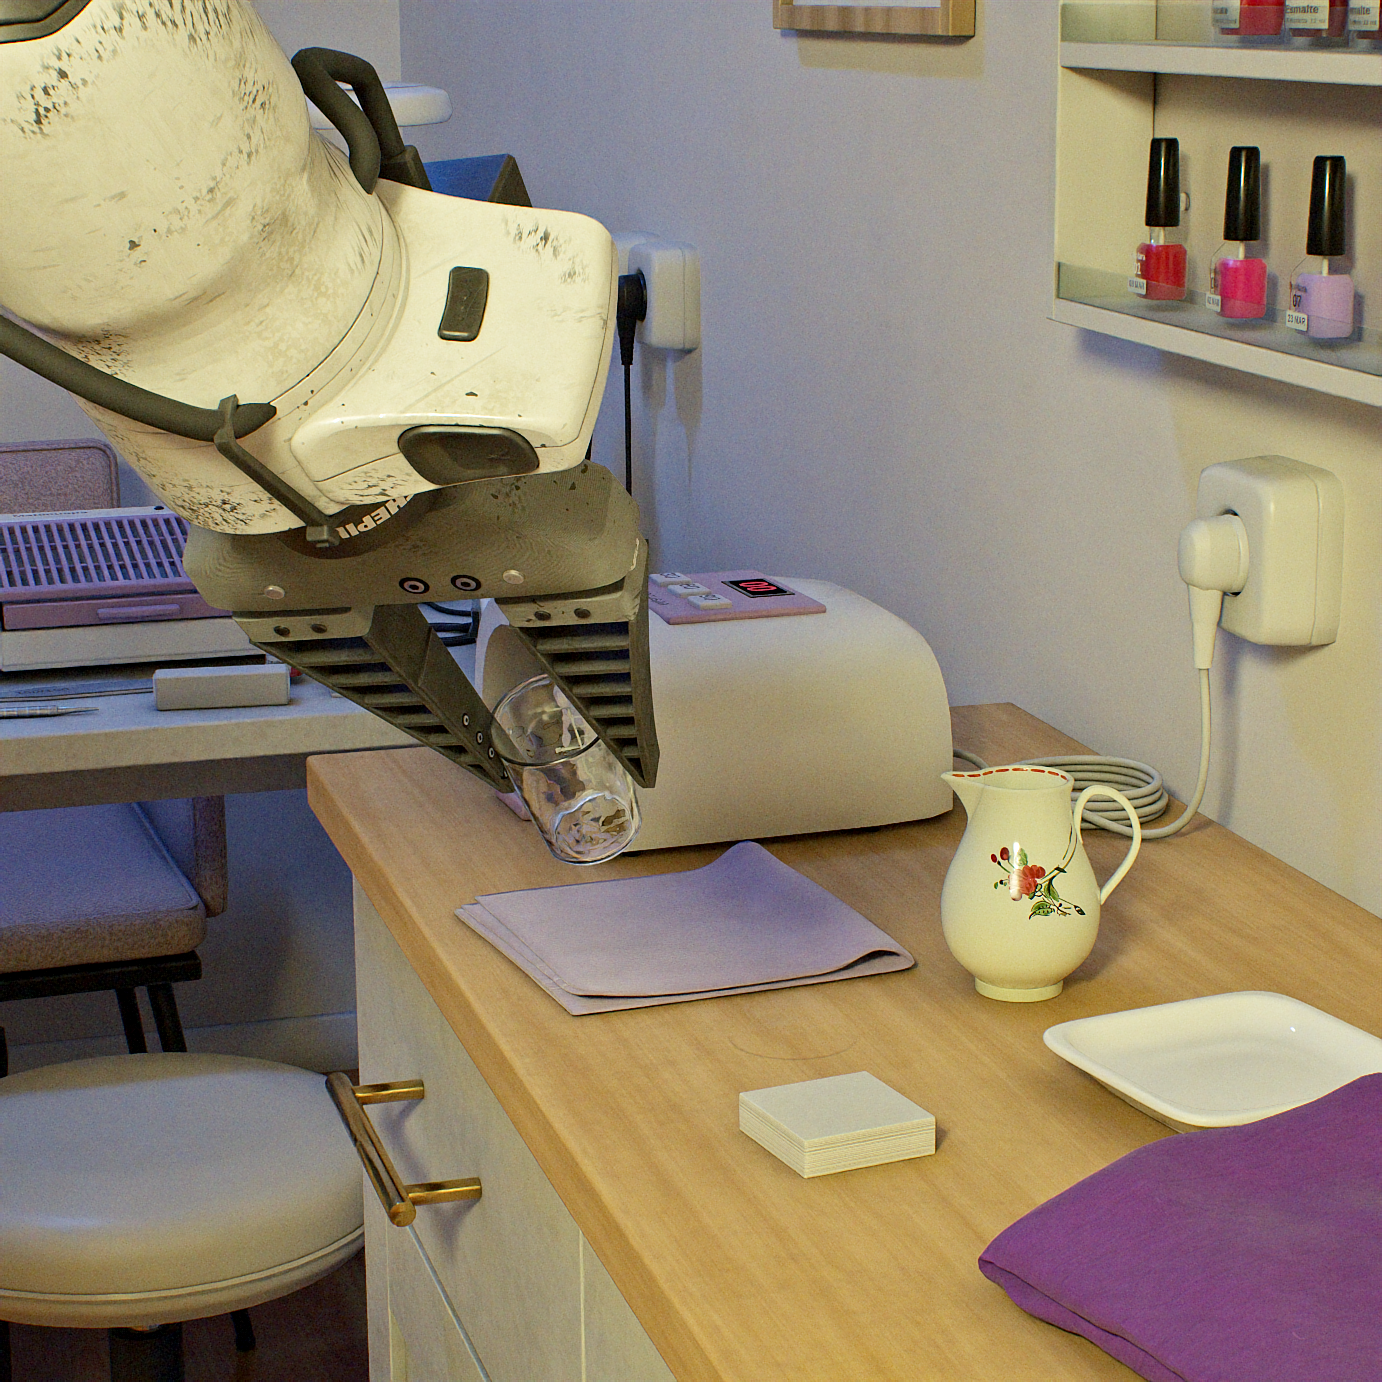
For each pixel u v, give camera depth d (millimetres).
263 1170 1950
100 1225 1883
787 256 2096
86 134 630
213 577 828
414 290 728
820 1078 1126
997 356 1737
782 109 2083
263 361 697
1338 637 1367
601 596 816
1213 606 1382
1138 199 1506
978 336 1763
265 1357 2855
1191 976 1237
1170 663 1541
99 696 2177
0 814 3019
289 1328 2917
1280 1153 953
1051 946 1188
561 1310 1192
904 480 1900
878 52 1891
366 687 896
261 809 3520
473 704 914
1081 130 1490
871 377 1946
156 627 2242
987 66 1721
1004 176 1708
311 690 2191
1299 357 1262
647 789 1405
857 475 1986
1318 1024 1130
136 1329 2052
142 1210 1895
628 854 1412
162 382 697
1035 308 1678
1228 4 1323
